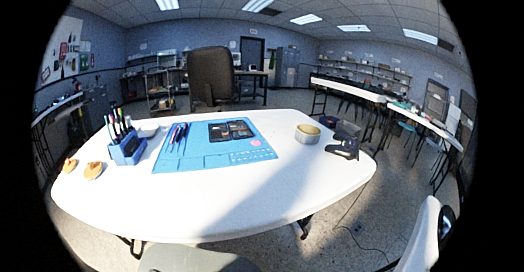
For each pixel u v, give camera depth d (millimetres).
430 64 1381
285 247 585
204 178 294
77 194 105
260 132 525
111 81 2364
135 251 362
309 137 442
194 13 3167
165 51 3246
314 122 653
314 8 2589
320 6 2380
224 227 191
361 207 764
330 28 3807
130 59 3043
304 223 608
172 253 299
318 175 317
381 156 1378
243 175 315
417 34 1079
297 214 229
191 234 170
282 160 374
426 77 1710
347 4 1818
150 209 188
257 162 362
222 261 319
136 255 325
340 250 500
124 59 2968
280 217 217
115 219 131
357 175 304
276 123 614
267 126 579
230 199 248
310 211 246
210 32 4022
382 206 707
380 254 350
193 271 258
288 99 3978
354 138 430
